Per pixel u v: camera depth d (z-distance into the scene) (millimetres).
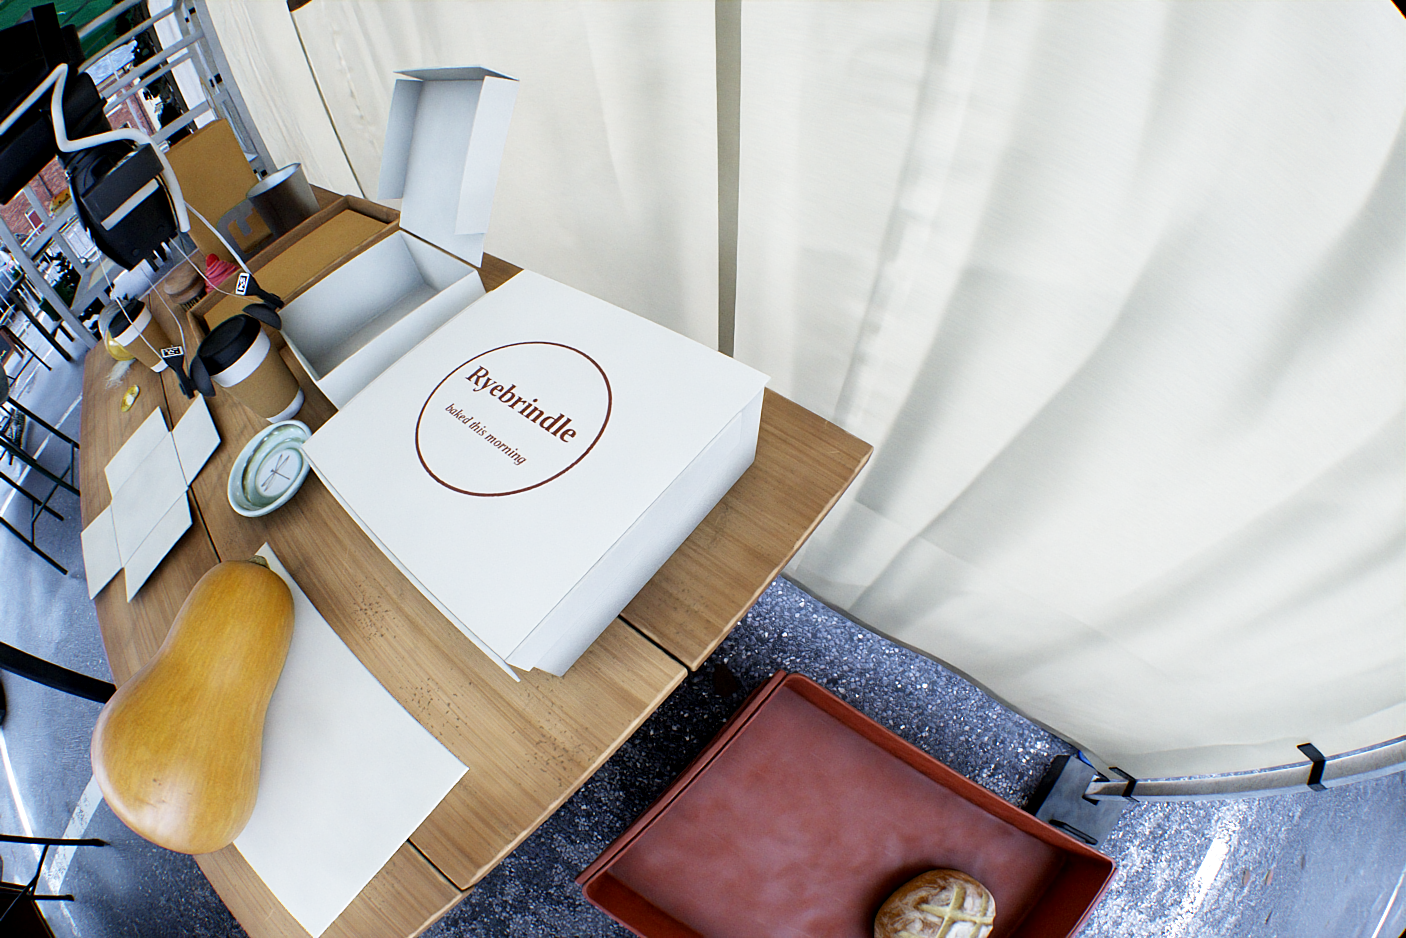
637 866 559
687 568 306
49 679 323
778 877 543
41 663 319
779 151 308
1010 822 540
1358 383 118
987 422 364
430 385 275
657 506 233
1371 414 117
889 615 750
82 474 370
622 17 280
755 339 494
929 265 300
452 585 212
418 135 343
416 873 204
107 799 111
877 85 223
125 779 121
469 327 300
